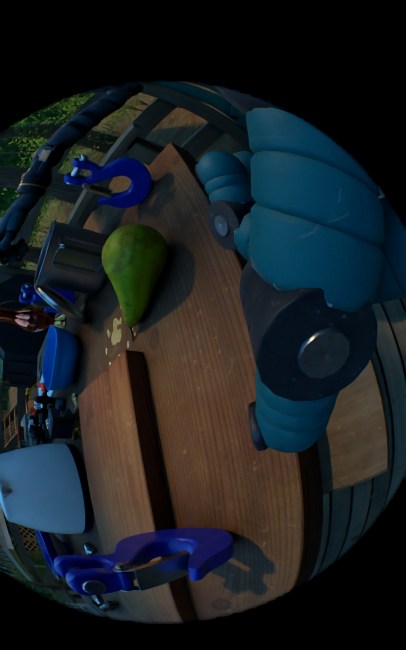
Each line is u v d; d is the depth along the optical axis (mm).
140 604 159
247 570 107
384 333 563
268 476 120
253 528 117
